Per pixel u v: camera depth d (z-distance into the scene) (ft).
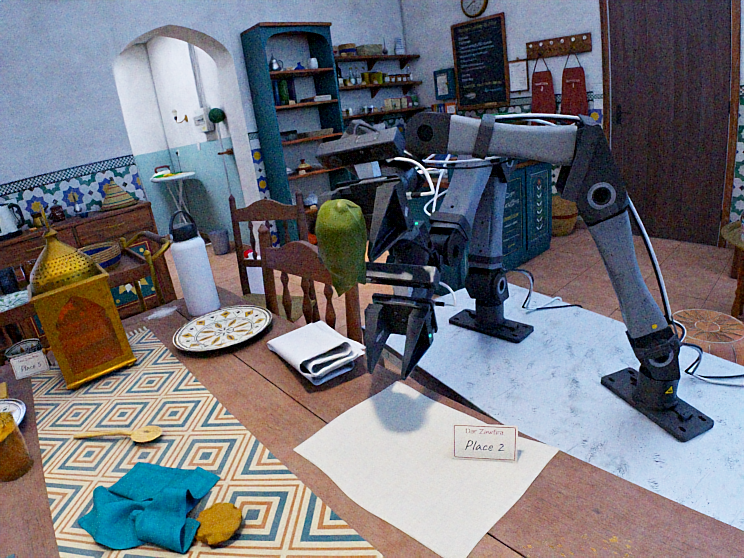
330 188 14.551
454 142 1.945
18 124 8.692
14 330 9.449
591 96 11.206
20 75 8.476
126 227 9.576
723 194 9.504
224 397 2.605
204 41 11.447
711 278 8.432
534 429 2.211
